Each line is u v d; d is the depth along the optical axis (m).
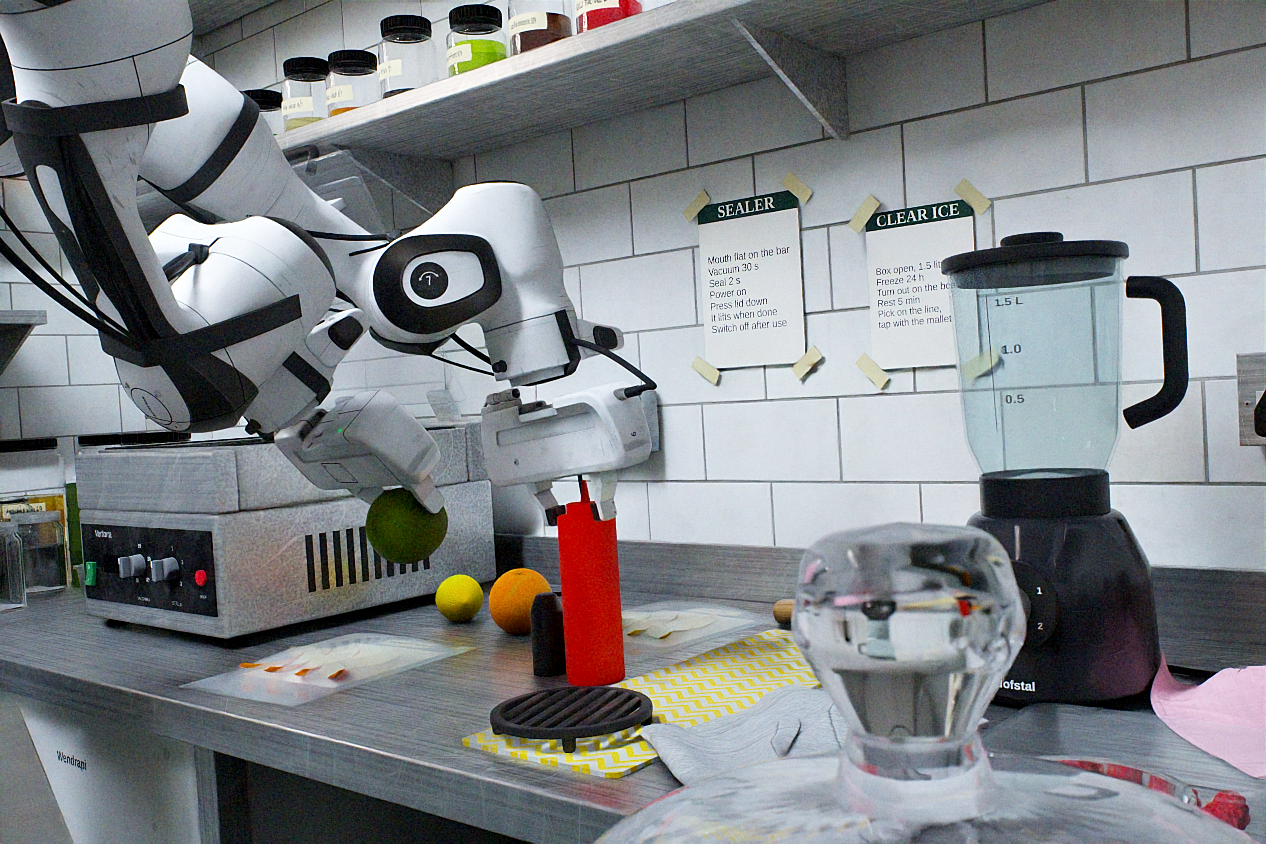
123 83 0.702
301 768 0.980
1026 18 1.215
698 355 1.518
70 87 0.692
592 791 0.787
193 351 0.789
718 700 0.983
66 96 0.693
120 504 1.463
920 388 1.320
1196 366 1.131
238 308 0.824
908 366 1.320
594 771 0.819
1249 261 1.095
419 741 0.928
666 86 1.428
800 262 1.403
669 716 0.944
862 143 1.347
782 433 1.442
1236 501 1.115
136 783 1.259
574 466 1.047
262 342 0.835
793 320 1.415
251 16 2.129
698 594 1.500
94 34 0.682
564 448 1.052
